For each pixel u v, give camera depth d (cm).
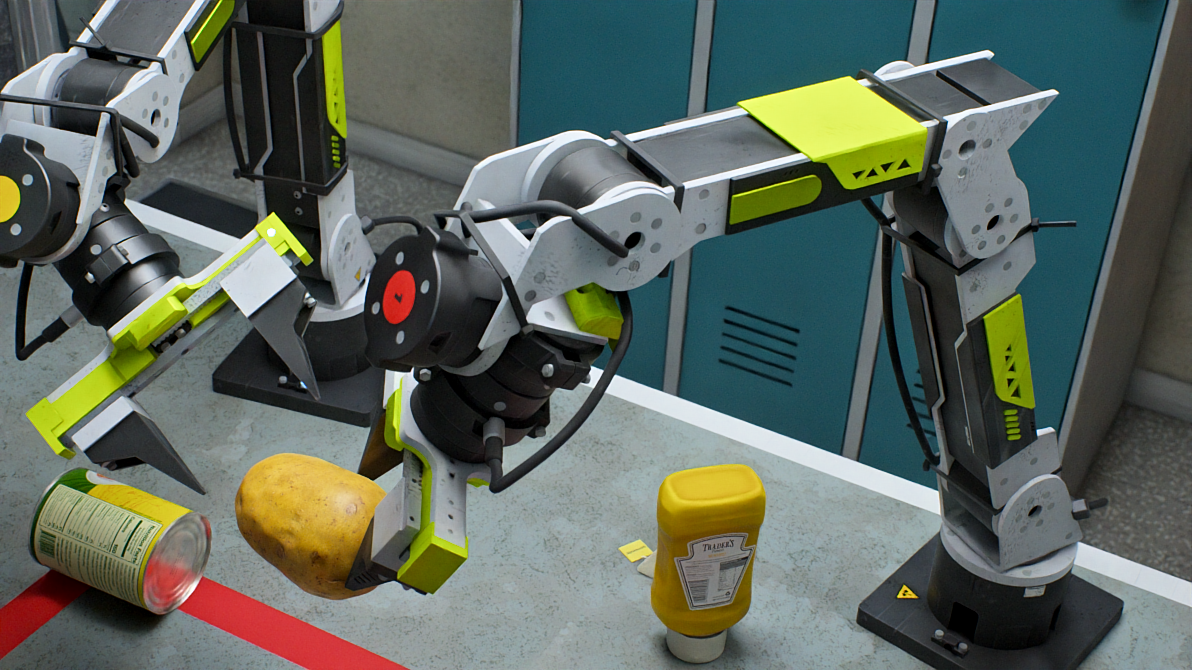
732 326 258.4
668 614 118.3
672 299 261.2
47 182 96.4
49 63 104.1
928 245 104.4
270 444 139.3
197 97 354.6
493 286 83.6
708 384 266.0
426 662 120.2
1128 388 292.9
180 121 350.7
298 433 140.7
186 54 107.7
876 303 243.8
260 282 101.9
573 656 121.4
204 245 164.3
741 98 238.7
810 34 228.9
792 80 233.5
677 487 114.5
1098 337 234.6
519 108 258.4
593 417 144.5
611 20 243.0
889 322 109.4
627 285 85.9
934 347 108.6
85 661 118.6
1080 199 221.5
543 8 247.6
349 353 143.5
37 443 137.9
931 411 114.9
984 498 115.7
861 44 226.0
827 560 131.1
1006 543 116.0
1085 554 133.6
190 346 103.2
